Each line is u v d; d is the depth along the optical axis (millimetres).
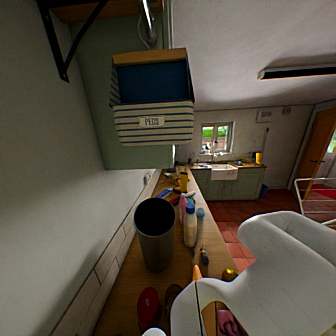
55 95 260
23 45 207
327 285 132
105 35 299
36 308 214
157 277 471
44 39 241
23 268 198
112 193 479
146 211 593
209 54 789
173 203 950
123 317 368
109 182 459
